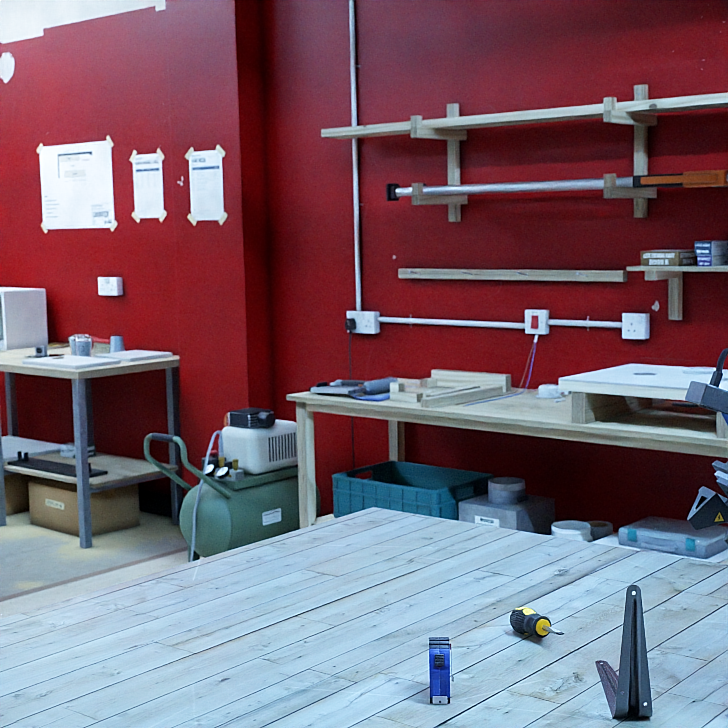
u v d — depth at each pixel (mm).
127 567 5198
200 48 5389
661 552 3850
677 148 4141
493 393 4452
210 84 5371
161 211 5897
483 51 4608
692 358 4183
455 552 1966
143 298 6053
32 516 5980
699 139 4087
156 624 1643
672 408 4063
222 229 5415
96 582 4988
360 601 1723
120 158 6059
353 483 4601
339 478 4637
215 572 1883
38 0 6362
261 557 1962
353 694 1383
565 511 4578
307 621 1641
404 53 4851
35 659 1520
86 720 1327
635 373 3911
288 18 5235
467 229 4739
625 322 4291
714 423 3752
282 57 5281
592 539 4191
